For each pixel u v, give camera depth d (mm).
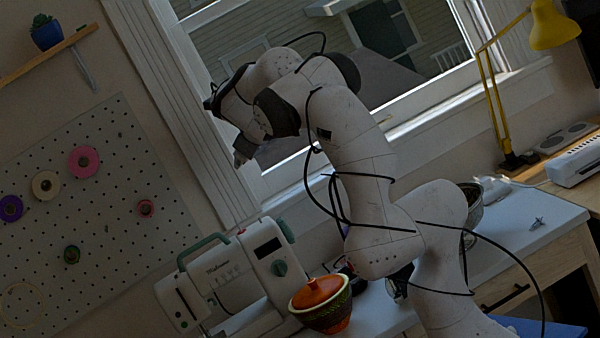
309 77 1606
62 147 2266
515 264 2206
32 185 2231
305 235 2629
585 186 2368
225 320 2404
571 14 2480
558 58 2719
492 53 2684
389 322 2154
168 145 2395
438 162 2699
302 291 2220
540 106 2754
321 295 2153
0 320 2356
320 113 1550
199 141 2404
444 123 2644
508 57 2637
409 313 2149
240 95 1821
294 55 1675
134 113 2329
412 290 1681
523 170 2649
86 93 2260
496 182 2545
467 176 2749
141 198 2396
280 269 2241
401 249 1592
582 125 2722
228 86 1833
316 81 1607
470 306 1702
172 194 2425
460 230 1656
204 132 2401
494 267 2174
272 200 2573
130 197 2384
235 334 2303
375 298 2300
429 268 1669
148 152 2360
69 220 2340
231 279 2242
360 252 1578
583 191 2347
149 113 2344
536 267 2230
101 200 2356
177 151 2410
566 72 2745
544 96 2728
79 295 2421
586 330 1751
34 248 2328
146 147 2353
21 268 2332
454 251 1650
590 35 2524
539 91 2716
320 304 2136
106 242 2400
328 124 1550
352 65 1637
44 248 2339
